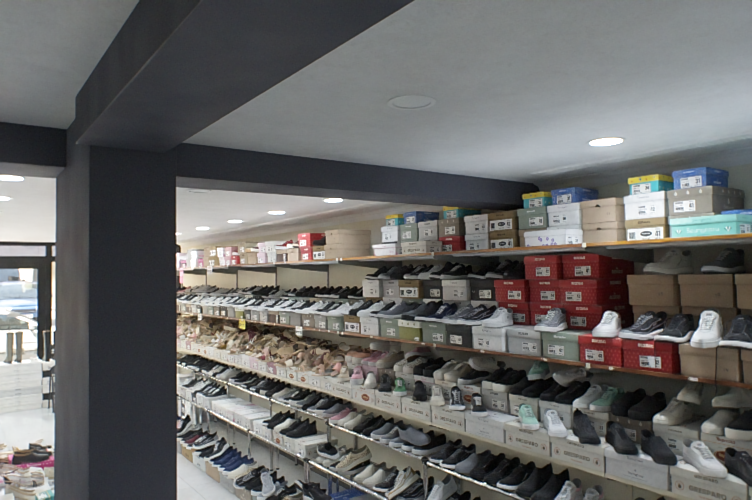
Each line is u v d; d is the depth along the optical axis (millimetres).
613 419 2852
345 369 4611
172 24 1039
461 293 3968
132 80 1281
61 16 1297
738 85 1877
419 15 1325
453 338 3738
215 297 7416
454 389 3633
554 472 3218
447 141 2602
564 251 3543
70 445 2120
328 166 2960
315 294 5662
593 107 2100
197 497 4906
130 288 1947
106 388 1890
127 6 1255
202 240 9117
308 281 6489
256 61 1180
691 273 2844
